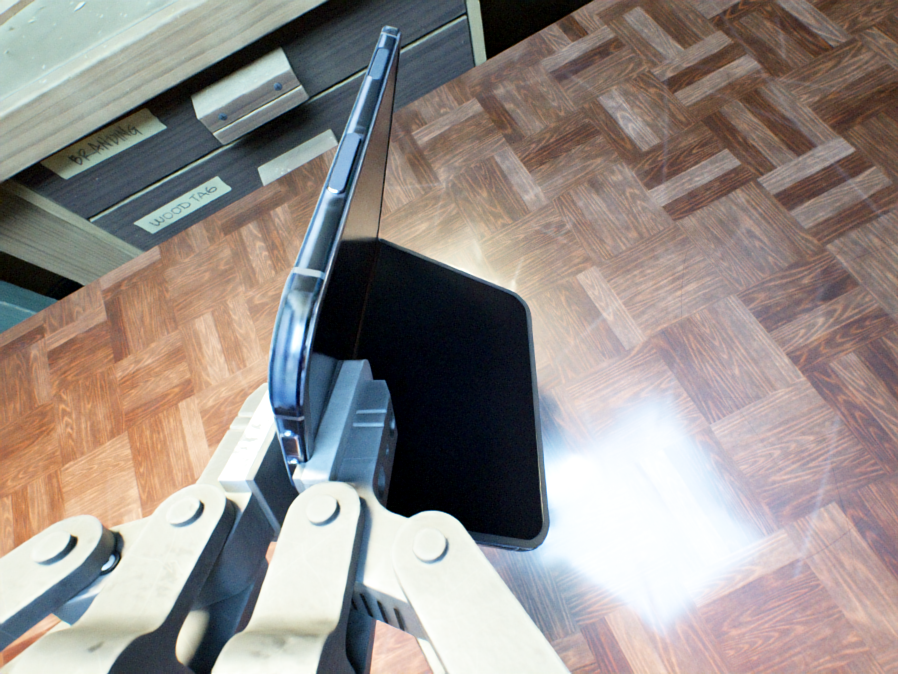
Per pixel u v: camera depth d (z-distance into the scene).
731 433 0.241
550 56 0.346
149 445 0.313
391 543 0.063
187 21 0.331
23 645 0.287
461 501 0.140
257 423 0.087
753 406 0.242
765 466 0.233
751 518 0.227
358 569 0.065
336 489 0.072
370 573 0.065
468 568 0.060
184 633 0.073
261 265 0.342
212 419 0.309
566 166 0.313
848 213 0.263
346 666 0.058
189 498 0.070
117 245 0.510
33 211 0.451
